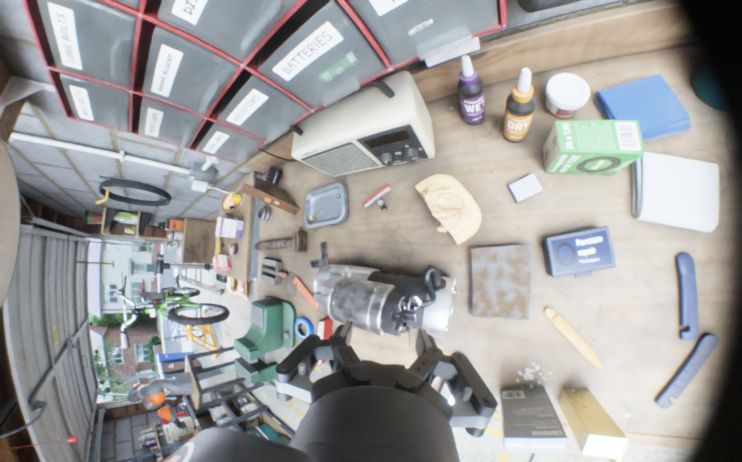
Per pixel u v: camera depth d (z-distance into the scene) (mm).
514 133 197
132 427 1519
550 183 181
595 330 121
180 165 671
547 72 158
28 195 724
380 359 357
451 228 254
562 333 154
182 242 1713
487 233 251
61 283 1139
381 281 301
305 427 61
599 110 112
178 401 2221
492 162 244
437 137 311
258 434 1698
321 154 352
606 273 120
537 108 182
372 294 226
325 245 483
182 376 1527
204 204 1270
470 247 269
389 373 109
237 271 755
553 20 95
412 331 322
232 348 2080
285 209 555
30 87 155
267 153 527
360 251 418
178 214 1590
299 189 576
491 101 235
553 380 147
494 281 224
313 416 66
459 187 261
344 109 289
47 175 542
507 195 229
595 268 123
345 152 337
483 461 602
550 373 153
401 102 220
